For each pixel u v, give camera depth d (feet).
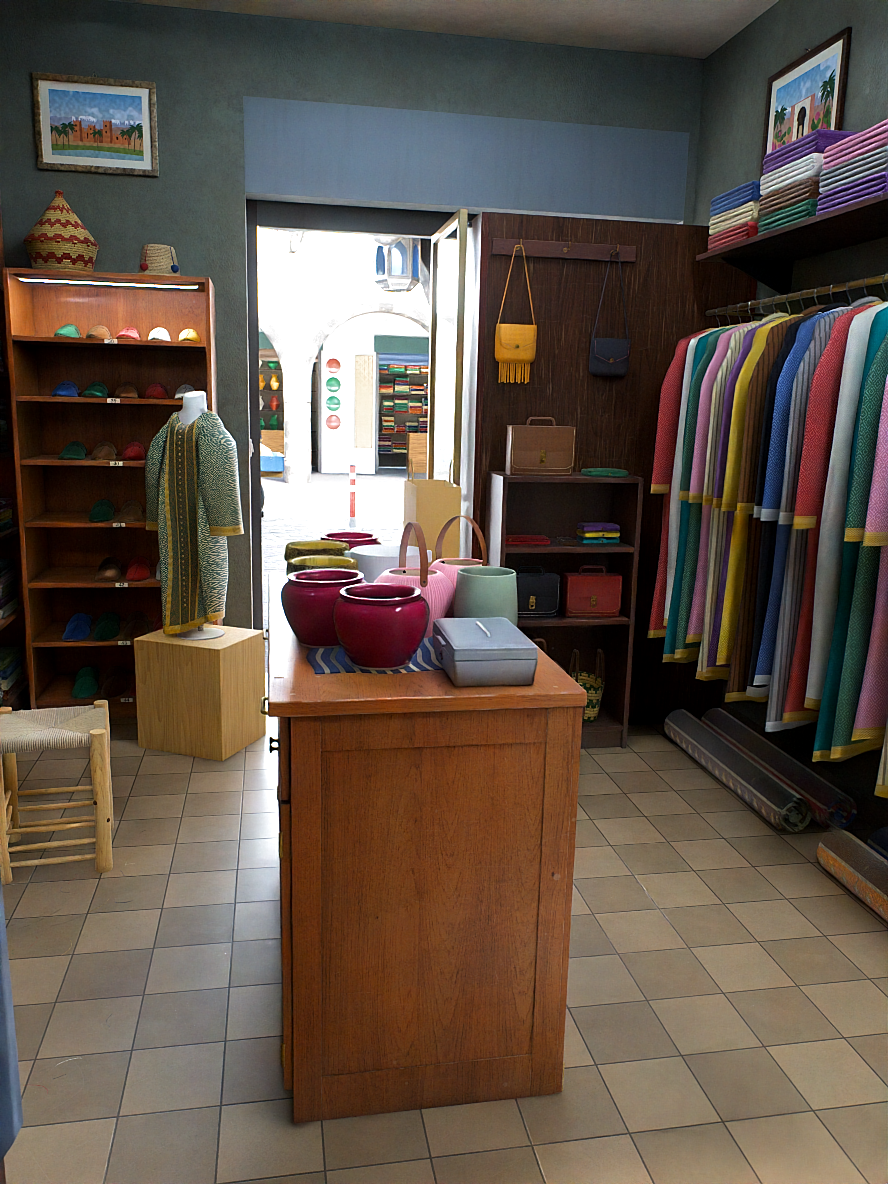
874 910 8.929
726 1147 6.049
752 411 9.957
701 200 14.875
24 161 13.291
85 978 7.632
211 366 13.013
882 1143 6.115
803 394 9.088
